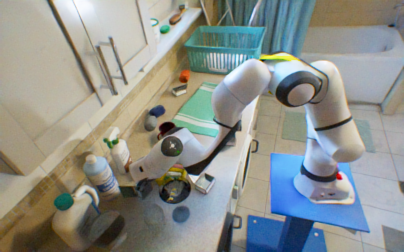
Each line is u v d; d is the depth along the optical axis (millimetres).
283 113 2794
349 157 819
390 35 2698
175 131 817
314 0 2218
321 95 743
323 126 826
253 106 1484
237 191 1566
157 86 1608
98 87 669
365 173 2150
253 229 1837
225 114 730
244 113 1442
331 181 1026
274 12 2362
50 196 974
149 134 1370
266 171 2220
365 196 1999
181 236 936
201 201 1035
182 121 1425
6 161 501
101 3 651
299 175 1107
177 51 1813
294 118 2711
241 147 1243
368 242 1759
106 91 701
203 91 1640
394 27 2805
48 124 559
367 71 2531
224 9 2472
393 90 2528
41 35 517
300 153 2348
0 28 453
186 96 1620
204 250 894
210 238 923
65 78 580
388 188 2041
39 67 521
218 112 736
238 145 1255
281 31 2437
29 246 920
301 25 2356
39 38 514
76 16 576
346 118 809
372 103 2756
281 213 1052
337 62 2551
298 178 1115
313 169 1005
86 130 1078
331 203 1069
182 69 1894
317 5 2930
